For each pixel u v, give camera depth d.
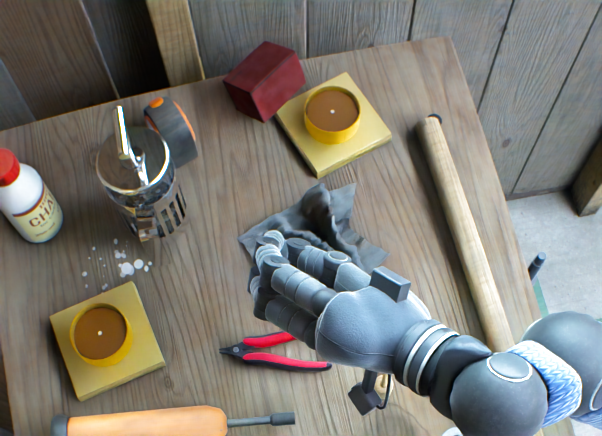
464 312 0.939
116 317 0.891
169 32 0.938
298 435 0.911
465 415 0.649
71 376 0.900
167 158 0.806
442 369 0.673
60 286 0.934
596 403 0.696
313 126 0.929
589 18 1.206
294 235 0.922
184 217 0.923
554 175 1.796
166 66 1.004
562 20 1.201
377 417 0.916
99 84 1.111
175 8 0.897
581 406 0.697
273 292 0.743
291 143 0.971
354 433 0.913
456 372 0.670
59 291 0.933
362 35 1.149
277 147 0.969
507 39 1.231
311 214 0.945
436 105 0.984
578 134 1.614
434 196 0.963
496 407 0.633
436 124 0.951
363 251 0.945
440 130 0.953
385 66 0.992
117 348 0.885
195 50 0.987
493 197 0.965
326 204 0.914
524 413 0.635
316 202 0.930
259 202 0.956
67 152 0.963
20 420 0.906
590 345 0.678
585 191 1.805
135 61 1.082
